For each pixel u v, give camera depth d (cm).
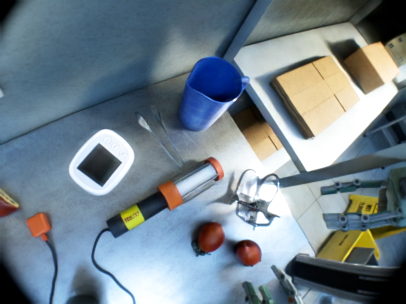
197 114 45.4
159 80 55.8
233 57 58.6
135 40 37.2
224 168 53.9
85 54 33.3
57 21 24.9
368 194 189.6
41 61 29.0
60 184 40.9
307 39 75.7
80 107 46.3
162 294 40.3
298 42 72.9
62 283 35.2
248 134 97.8
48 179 40.4
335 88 65.4
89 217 40.8
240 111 101.6
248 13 48.6
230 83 46.5
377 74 70.2
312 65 65.1
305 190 165.6
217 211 49.7
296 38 73.4
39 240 36.4
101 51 34.9
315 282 95.4
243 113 100.9
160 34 39.5
